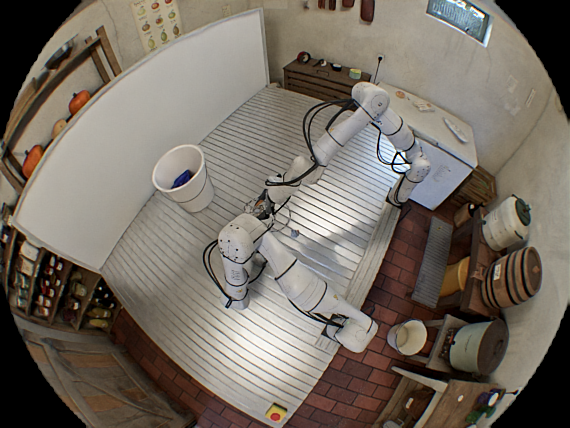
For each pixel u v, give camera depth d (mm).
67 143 512
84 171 656
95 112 583
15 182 346
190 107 1089
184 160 1030
